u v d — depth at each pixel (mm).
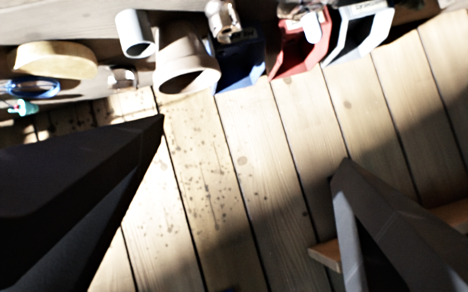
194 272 744
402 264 64
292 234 769
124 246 739
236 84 743
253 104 797
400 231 66
